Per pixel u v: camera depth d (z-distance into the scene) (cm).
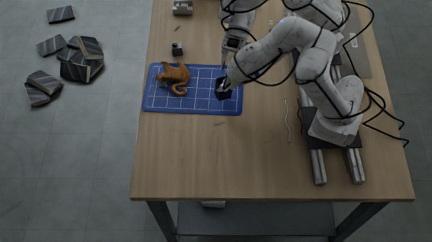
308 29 106.7
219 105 153.8
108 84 264.7
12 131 247.6
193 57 166.2
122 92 261.3
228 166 141.3
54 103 257.6
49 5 302.1
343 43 169.0
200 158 143.0
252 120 150.6
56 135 245.8
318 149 140.4
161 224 177.9
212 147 145.1
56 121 250.8
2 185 229.8
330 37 108.2
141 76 267.6
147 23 291.7
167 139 147.0
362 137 146.4
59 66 272.7
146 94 156.8
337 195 135.4
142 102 155.0
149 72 162.2
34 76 258.4
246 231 195.0
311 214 198.9
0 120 251.7
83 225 217.5
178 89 157.8
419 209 219.7
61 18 291.1
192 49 168.4
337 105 110.4
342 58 165.0
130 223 217.8
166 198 136.3
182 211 200.4
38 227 217.3
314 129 142.6
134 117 251.6
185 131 148.6
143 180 139.0
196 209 200.9
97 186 228.8
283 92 156.8
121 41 283.3
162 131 148.7
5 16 296.9
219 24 175.3
